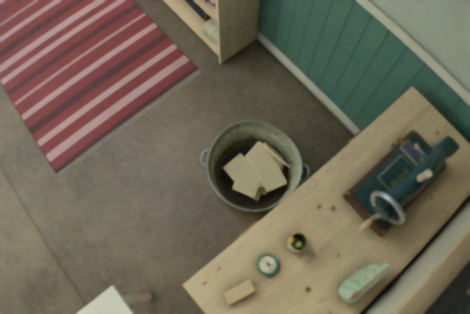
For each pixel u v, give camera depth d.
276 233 1.355
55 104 2.481
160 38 2.648
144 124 2.433
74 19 2.720
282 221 1.369
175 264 2.145
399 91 1.768
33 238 2.187
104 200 2.268
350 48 1.873
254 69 2.565
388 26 1.545
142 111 2.463
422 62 1.519
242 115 2.451
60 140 2.393
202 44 2.634
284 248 1.337
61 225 2.215
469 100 1.417
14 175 2.320
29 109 2.470
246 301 1.277
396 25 1.506
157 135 2.407
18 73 2.568
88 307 1.377
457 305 0.781
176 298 2.081
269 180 2.188
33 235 2.193
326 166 1.438
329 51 2.043
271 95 2.499
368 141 1.471
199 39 2.648
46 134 2.408
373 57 1.771
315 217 1.373
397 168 1.369
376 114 2.056
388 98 1.876
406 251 1.327
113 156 2.361
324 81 2.292
